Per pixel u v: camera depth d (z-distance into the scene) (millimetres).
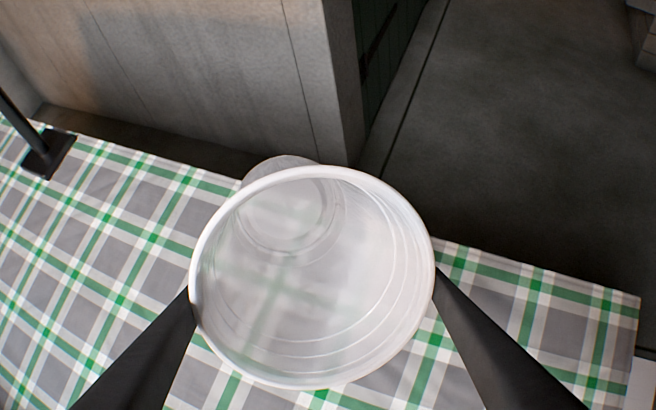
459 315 155
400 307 335
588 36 1758
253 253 371
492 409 117
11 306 367
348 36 1110
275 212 388
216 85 1308
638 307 308
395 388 306
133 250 384
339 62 1105
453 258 350
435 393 300
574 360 297
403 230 367
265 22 1009
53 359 337
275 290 353
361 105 1387
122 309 356
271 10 968
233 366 325
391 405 300
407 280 345
